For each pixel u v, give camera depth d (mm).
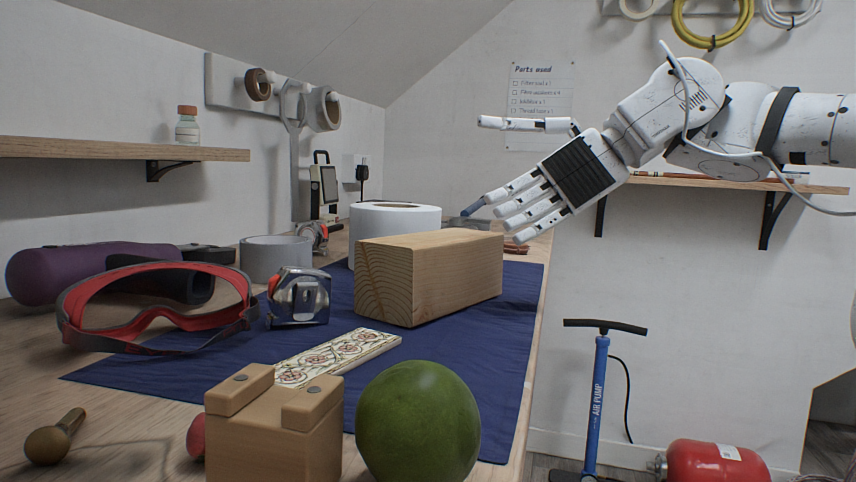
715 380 1720
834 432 2163
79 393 394
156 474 301
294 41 1092
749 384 1696
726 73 1594
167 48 844
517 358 507
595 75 1686
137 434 342
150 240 843
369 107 1726
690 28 1602
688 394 1747
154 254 700
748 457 1560
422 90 1832
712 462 1555
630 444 1809
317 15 1059
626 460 1817
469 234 692
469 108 1800
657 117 589
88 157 605
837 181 1560
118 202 776
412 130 1860
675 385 1753
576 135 654
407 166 1882
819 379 1643
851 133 519
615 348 1786
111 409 373
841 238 1577
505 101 1767
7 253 625
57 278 550
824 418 2255
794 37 1539
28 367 435
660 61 1635
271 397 294
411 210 815
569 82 1706
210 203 980
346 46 1259
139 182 811
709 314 1698
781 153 573
